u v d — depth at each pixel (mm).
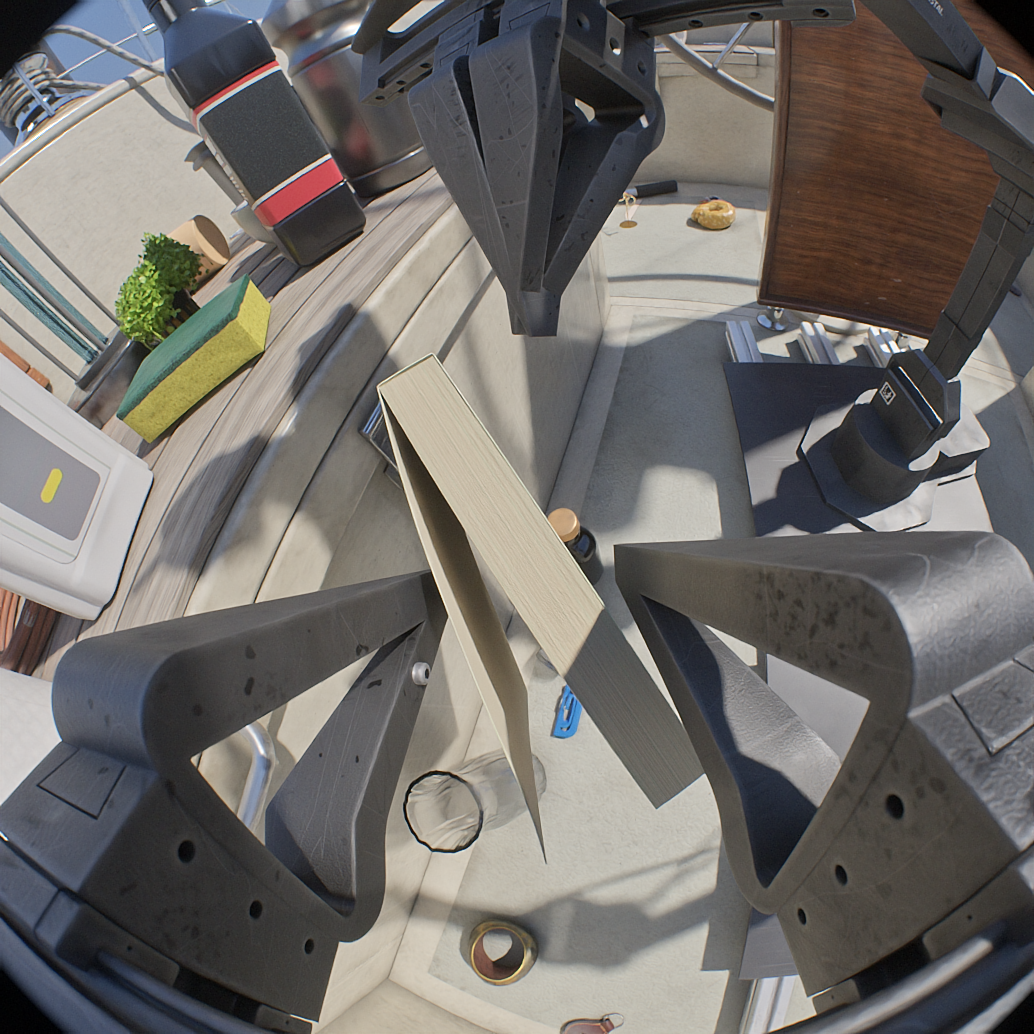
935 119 189
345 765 54
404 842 350
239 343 176
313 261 229
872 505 408
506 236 86
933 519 381
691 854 350
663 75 674
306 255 222
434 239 223
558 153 68
